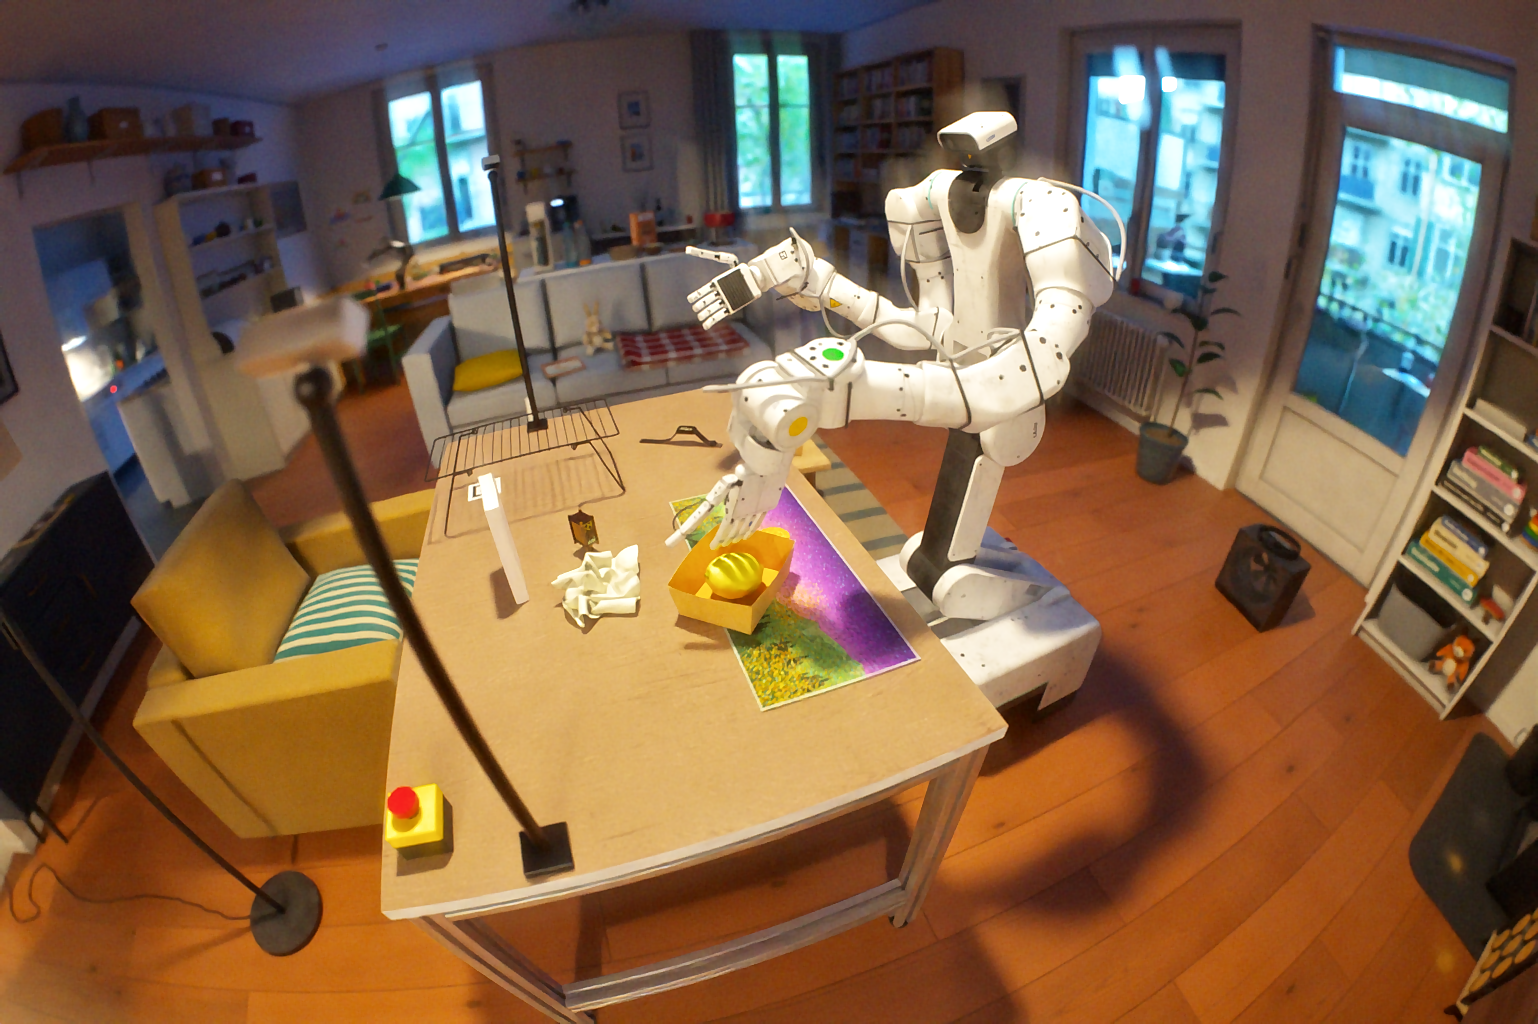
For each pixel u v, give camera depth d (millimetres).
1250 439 2559
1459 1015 544
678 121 5383
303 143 4079
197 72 1938
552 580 1022
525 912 1218
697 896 1279
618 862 605
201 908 1021
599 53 4717
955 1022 994
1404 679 1532
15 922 647
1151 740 1548
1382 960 796
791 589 983
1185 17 1880
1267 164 1870
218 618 1063
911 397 760
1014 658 1376
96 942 780
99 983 683
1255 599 1913
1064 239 735
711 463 1350
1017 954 1105
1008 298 1034
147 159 1879
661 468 1340
